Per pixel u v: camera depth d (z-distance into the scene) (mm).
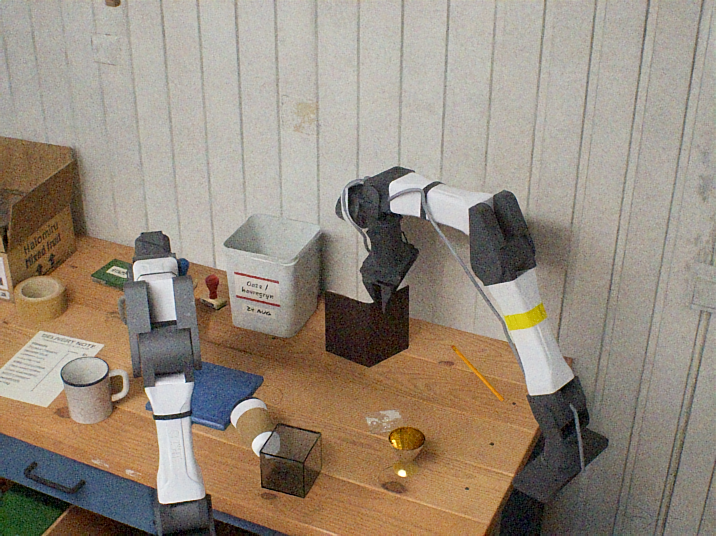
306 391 1979
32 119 2385
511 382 2006
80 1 2175
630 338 2008
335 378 2014
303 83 2047
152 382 1411
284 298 2068
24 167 2364
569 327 2053
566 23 1777
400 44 1924
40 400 1943
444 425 1897
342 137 2067
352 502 1727
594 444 1837
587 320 2029
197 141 2218
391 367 2045
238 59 2087
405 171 1844
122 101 2252
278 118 2112
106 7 2155
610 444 2141
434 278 2131
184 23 2095
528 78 1852
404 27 1912
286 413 1923
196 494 1505
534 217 1982
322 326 2162
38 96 2346
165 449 1465
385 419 1910
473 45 1866
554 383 1721
